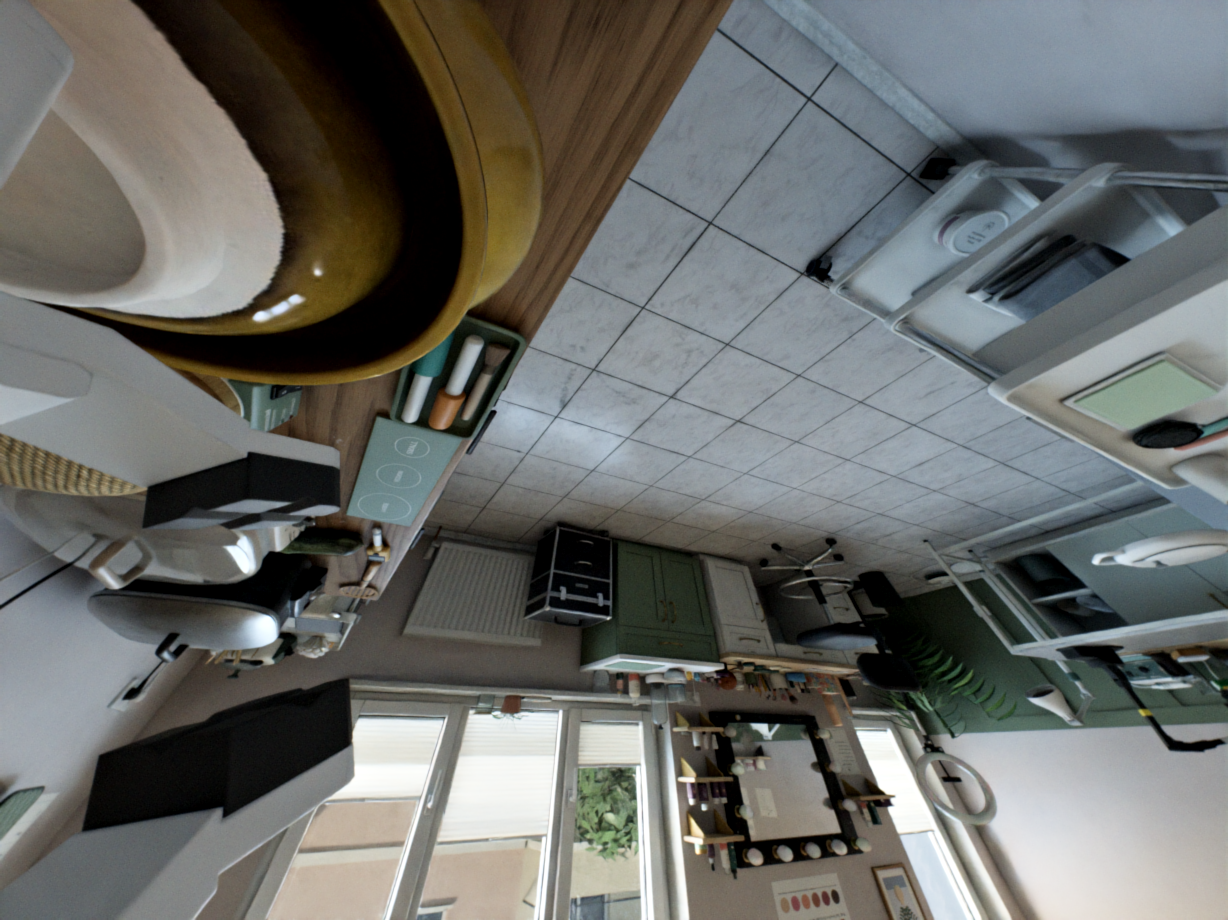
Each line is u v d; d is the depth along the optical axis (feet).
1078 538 7.636
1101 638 5.794
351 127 0.386
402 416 1.574
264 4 0.323
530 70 0.845
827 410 5.281
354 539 2.487
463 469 6.310
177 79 0.294
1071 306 1.858
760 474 6.464
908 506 7.315
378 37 0.389
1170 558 2.768
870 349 4.495
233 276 0.408
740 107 2.817
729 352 4.518
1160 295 1.533
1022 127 2.375
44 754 2.927
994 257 2.302
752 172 3.131
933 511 7.469
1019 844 7.538
